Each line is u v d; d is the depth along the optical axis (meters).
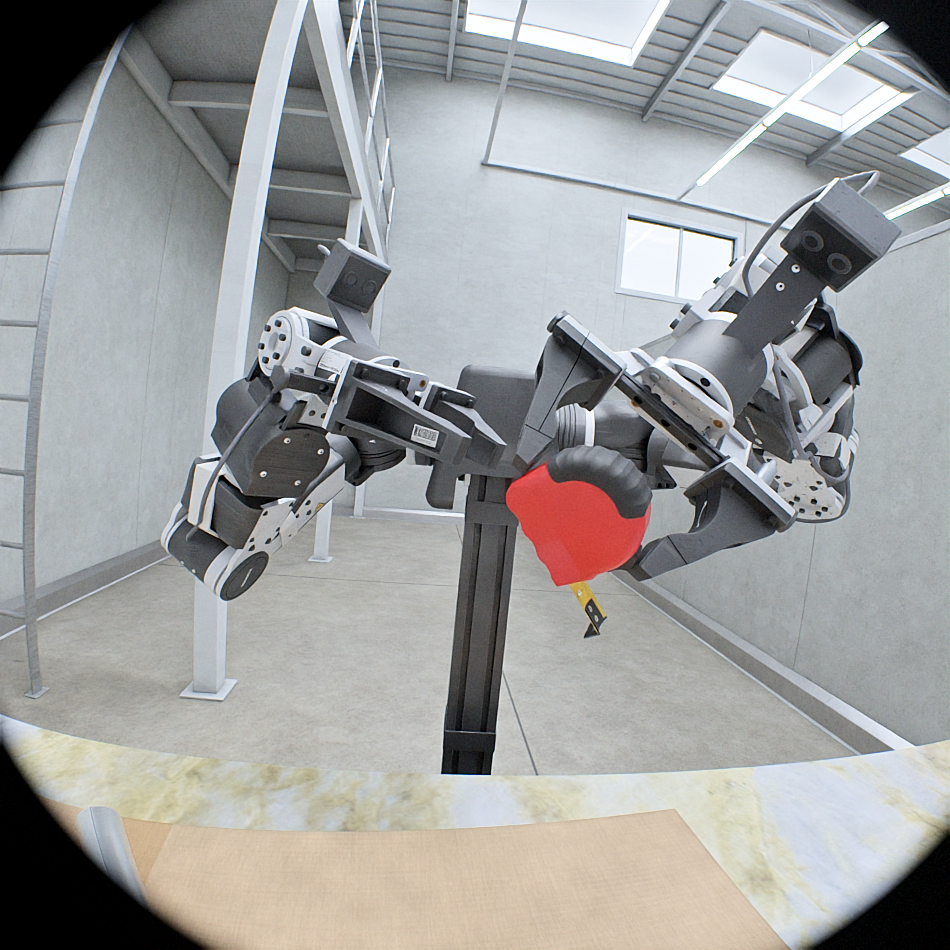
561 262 6.926
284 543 0.507
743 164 7.300
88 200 2.405
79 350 2.562
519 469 0.264
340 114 2.959
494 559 0.577
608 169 6.971
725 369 0.265
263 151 1.868
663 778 0.519
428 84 6.523
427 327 6.683
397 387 0.312
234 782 0.438
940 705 1.611
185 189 3.456
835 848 0.403
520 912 0.331
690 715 2.203
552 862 0.385
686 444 0.280
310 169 4.050
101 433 2.864
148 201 3.006
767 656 2.616
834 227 0.224
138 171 2.821
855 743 1.915
